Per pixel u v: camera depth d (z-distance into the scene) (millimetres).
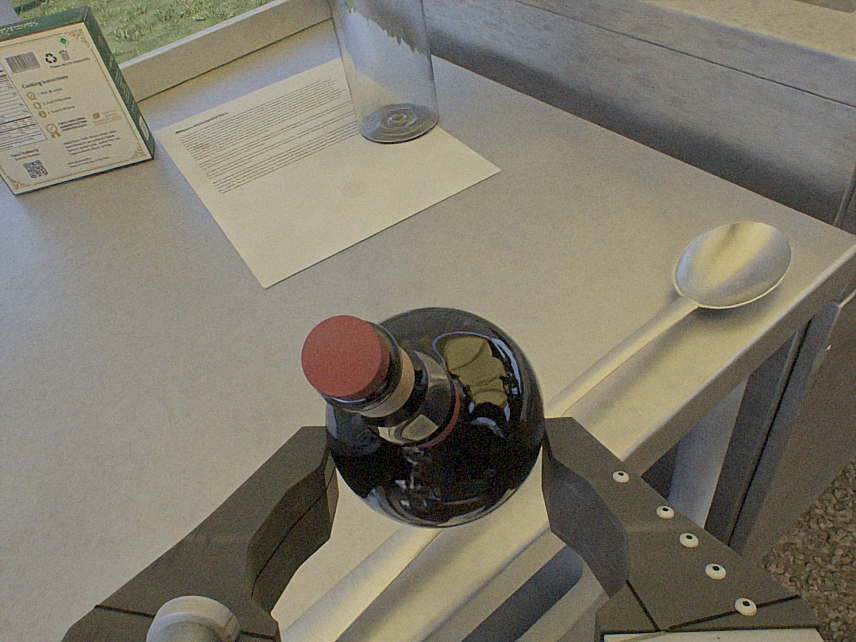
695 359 390
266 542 165
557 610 690
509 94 633
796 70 439
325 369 102
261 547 162
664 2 495
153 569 149
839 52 414
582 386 358
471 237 494
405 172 563
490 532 333
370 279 476
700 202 487
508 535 331
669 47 506
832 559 1053
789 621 130
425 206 526
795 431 656
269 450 385
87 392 436
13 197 622
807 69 433
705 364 387
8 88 561
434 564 325
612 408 374
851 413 822
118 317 484
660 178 513
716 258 438
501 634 803
